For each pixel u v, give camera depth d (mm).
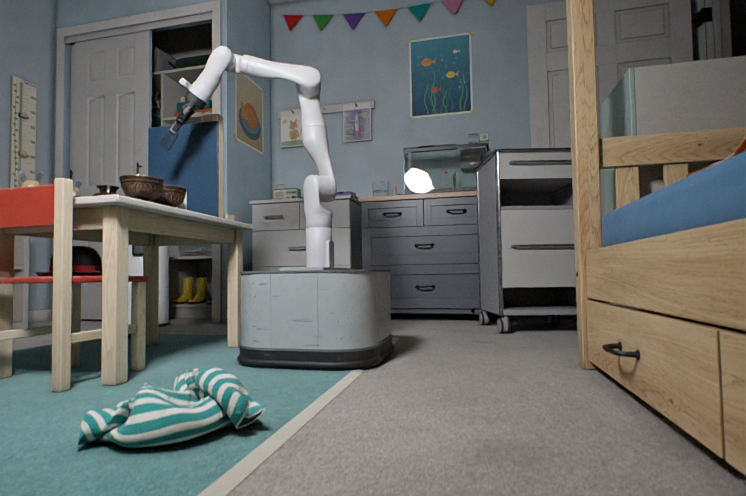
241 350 1401
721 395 597
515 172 2077
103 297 1163
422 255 2665
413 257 2677
